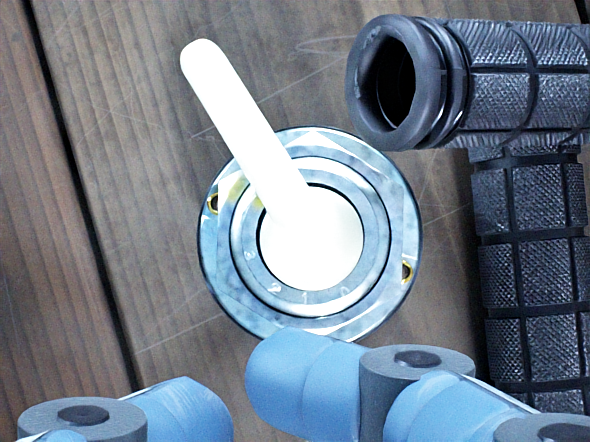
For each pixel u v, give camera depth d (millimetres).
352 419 189
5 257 391
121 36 394
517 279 362
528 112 318
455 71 301
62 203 392
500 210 363
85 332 390
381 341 389
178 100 393
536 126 321
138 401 202
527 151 361
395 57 322
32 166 392
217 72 323
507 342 363
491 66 309
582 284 362
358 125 318
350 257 334
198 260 391
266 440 388
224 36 394
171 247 391
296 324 352
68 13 394
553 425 162
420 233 363
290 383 196
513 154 361
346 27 394
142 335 390
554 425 162
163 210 391
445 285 390
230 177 355
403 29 303
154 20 394
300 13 394
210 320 390
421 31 301
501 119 313
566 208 363
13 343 390
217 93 323
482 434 165
